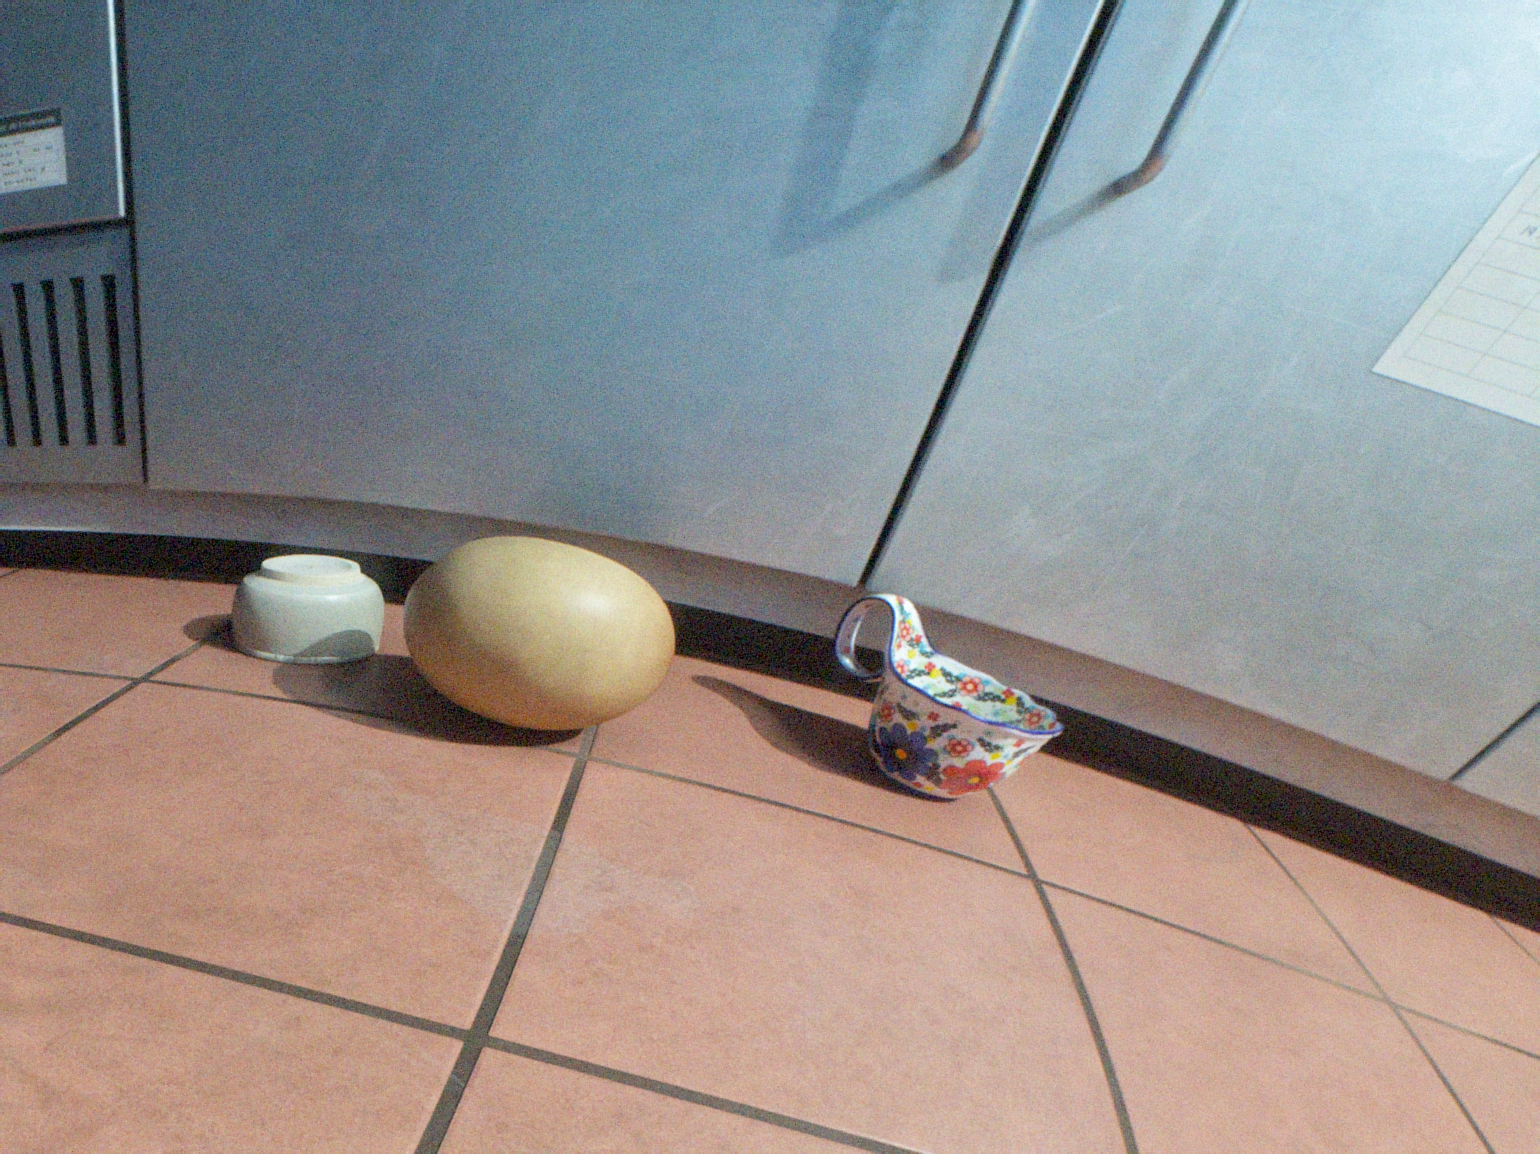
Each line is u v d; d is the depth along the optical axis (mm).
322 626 571
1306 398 259
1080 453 352
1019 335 314
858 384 384
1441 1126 271
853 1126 295
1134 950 375
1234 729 451
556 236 375
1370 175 168
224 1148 296
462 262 411
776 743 533
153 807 453
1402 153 155
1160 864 445
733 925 383
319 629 573
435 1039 331
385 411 529
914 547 458
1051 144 227
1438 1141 264
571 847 427
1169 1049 319
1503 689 302
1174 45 165
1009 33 180
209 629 663
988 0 182
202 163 392
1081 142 217
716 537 519
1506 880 419
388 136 347
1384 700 354
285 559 590
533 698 451
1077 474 363
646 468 496
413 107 326
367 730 521
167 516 706
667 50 255
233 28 304
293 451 583
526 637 415
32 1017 341
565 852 424
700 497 498
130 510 712
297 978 356
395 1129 301
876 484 434
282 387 537
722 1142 292
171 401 574
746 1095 308
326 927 380
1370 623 327
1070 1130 288
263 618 577
